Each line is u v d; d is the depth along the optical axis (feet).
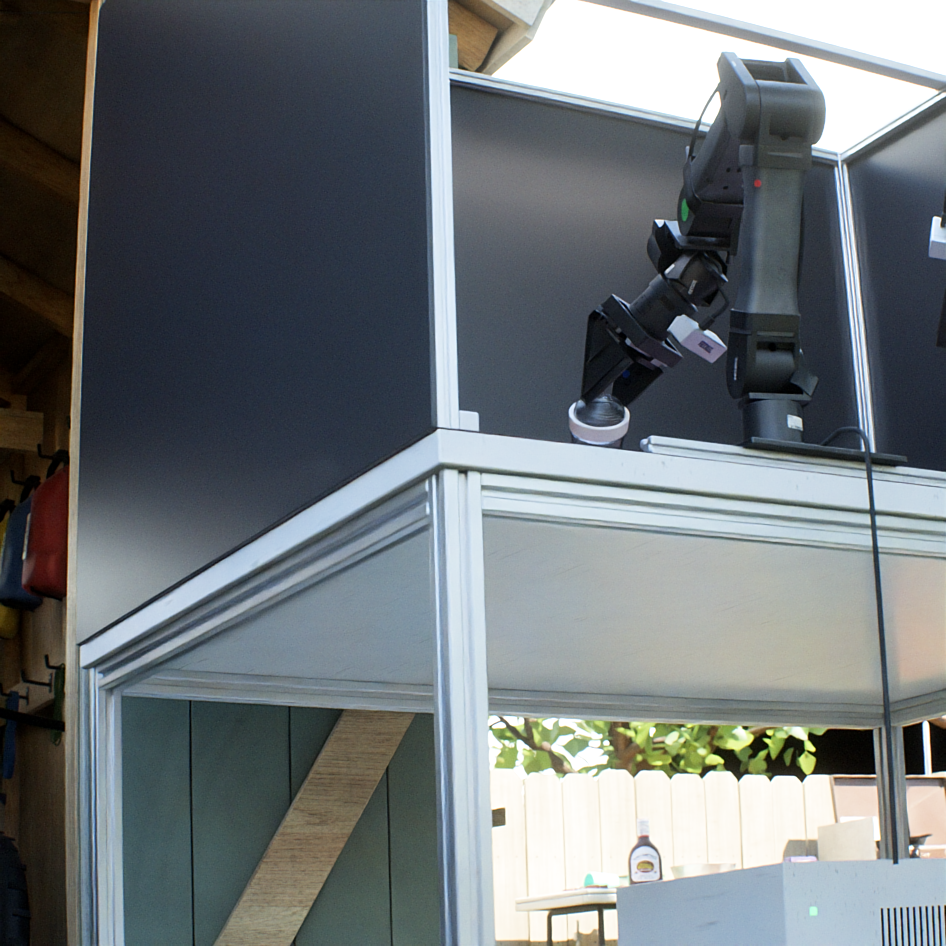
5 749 16.400
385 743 9.676
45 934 16.352
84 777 9.265
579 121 10.662
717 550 6.771
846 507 6.261
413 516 5.812
